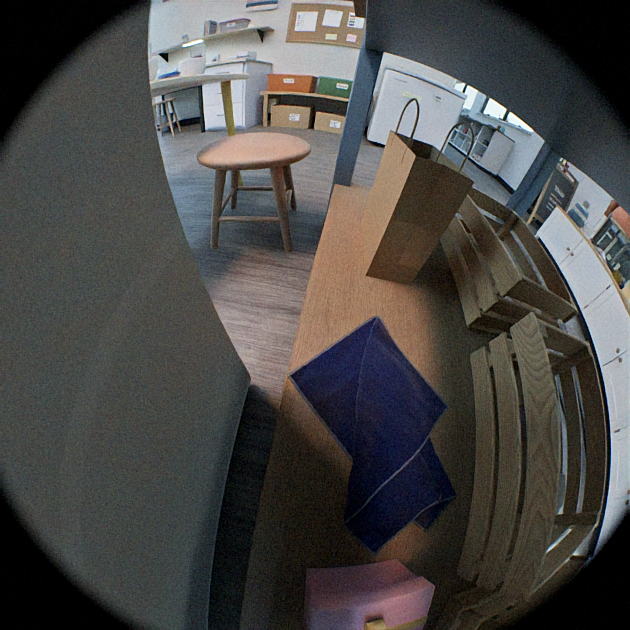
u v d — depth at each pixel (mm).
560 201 1196
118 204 58
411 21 77
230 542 254
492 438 235
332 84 1233
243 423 397
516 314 340
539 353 193
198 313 161
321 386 304
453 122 1189
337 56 1135
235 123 1445
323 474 240
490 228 329
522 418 257
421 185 258
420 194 271
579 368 238
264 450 375
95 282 58
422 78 927
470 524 183
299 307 559
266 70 1238
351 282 414
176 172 939
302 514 207
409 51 195
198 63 264
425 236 330
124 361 83
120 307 76
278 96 1545
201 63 271
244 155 398
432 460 253
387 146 339
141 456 92
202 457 194
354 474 234
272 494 217
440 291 442
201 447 192
